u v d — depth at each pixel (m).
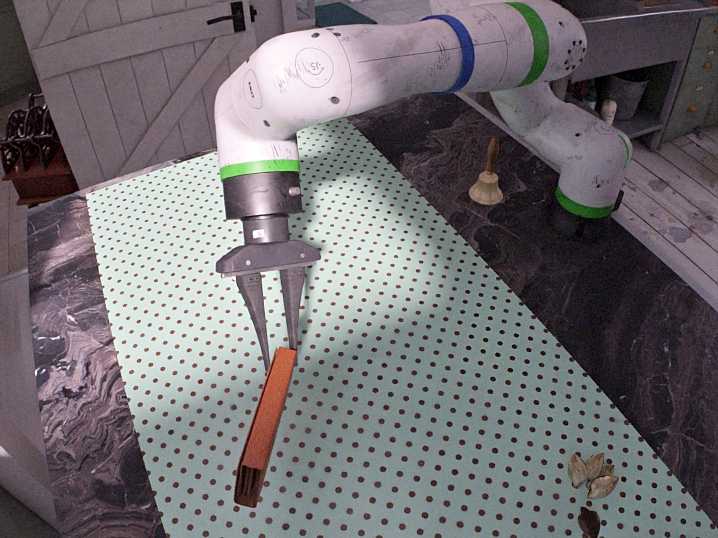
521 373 0.942
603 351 0.969
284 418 0.894
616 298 1.059
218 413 0.901
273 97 0.532
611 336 0.993
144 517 0.772
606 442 0.838
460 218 1.240
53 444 0.855
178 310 1.063
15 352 2.016
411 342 0.997
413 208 1.263
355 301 1.070
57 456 0.840
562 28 0.703
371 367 0.962
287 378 0.674
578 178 1.088
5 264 2.384
